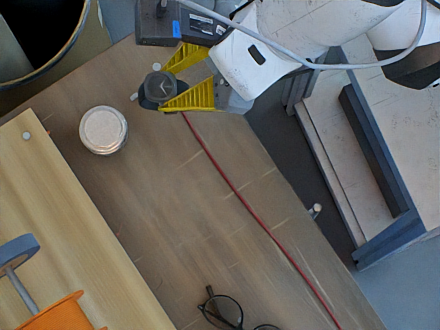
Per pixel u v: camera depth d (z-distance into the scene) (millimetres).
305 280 1674
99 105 1708
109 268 1639
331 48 2626
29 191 1654
